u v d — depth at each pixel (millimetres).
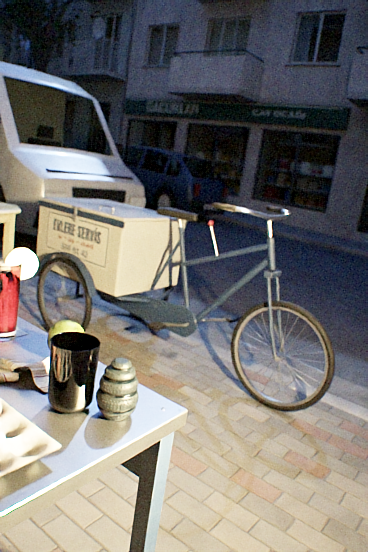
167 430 686
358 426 2315
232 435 2076
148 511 734
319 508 1663
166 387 2443
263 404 2412
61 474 529
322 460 1975
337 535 1536
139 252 2686
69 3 16448
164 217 2833
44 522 1413
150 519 739
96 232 2663
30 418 632
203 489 1685
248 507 1621
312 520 1596
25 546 1309
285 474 1843
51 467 539
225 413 2263
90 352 632
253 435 2101
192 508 1577
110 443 605
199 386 2512
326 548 1471
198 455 1890
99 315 3394
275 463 1908
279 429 2185
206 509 1582
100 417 663
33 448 555
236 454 1935
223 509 1594
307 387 2696
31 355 826
